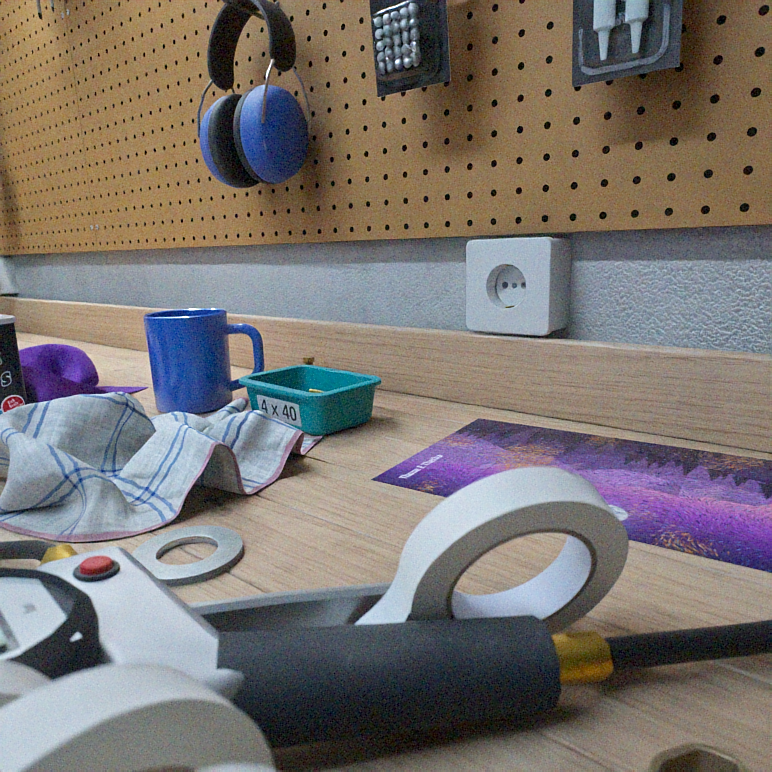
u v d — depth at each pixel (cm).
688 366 45.8
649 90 45.8
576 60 45.0
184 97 81.6
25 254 130.4
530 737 19.4
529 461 43.5
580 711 20.4
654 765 16.3
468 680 18.5
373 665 18.1
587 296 54.3
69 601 18.5
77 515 35.8
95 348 102.4
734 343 47.6
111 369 83.4
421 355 61.8
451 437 49.4
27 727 9.9
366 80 62.1
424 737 19.6
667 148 45.8
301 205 71.5
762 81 41.3
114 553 24.0
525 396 55.1
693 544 31.1
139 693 11.0
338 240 68.9
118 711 10.4
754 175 42.7
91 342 108.5
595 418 51.3
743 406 44.0
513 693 18.7
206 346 57.9
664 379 47.1
